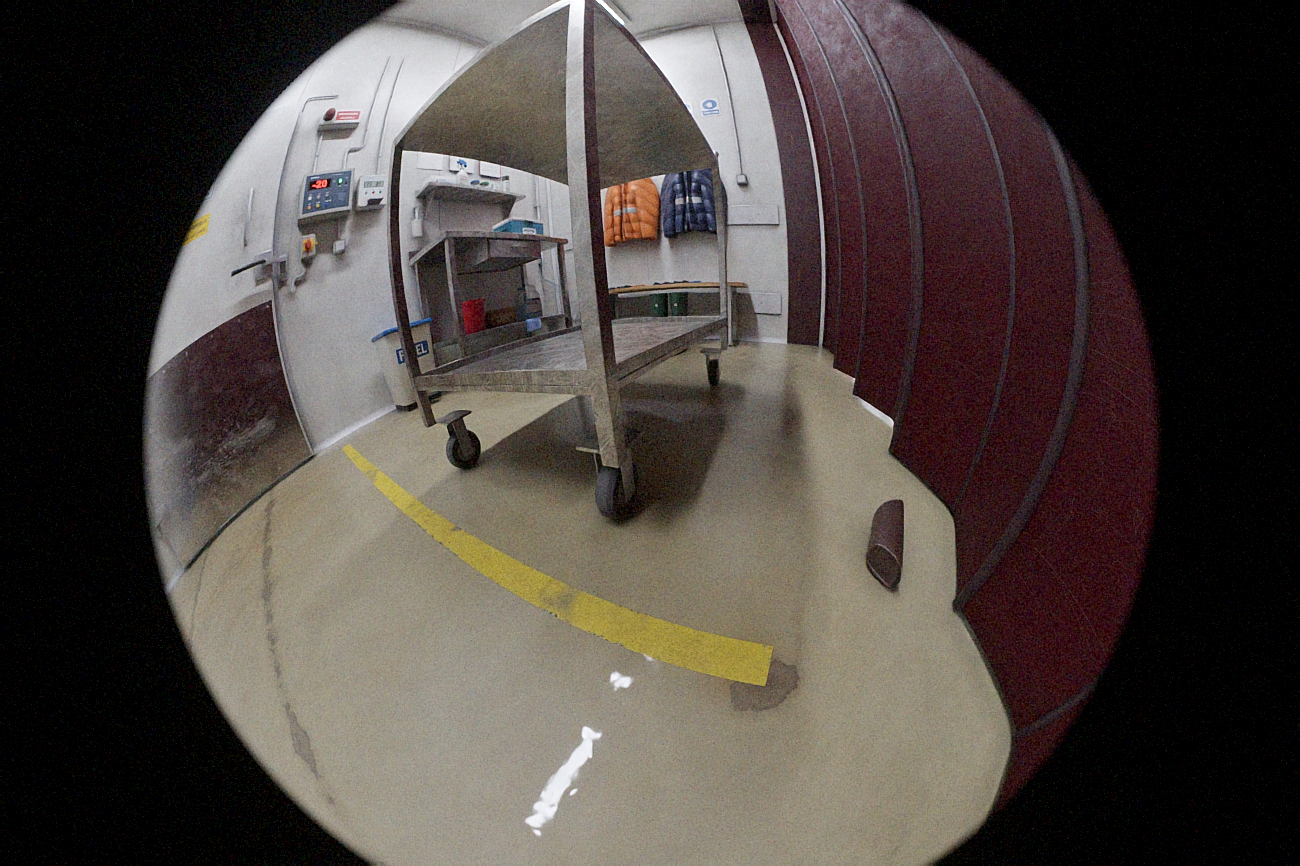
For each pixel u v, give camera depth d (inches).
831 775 4.11
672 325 36.24
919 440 17.80
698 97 46.31
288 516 16.15
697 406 35.31
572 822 3.50
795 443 25.57
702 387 42.02
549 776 5.21
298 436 27.63
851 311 40.33
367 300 39.48
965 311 10.78
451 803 2.78
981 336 9.91
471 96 7.71
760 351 66.36
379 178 26.55
